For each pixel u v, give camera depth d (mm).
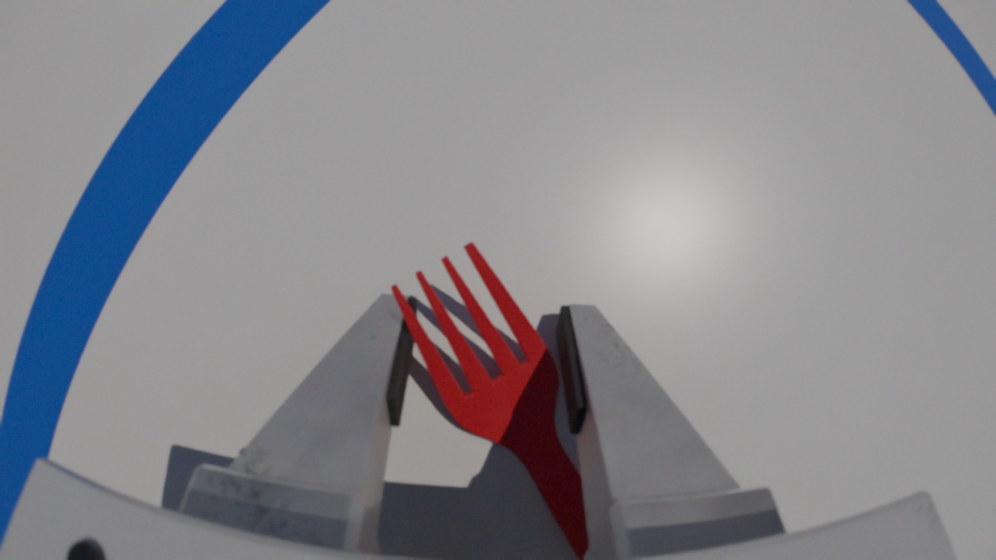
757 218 132
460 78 132
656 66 136
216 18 131
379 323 104
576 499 115
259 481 62
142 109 126
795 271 131
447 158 129
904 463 126
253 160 126
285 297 122
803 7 144
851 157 137
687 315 128
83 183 122
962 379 132
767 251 131
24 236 118
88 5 130
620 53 136
